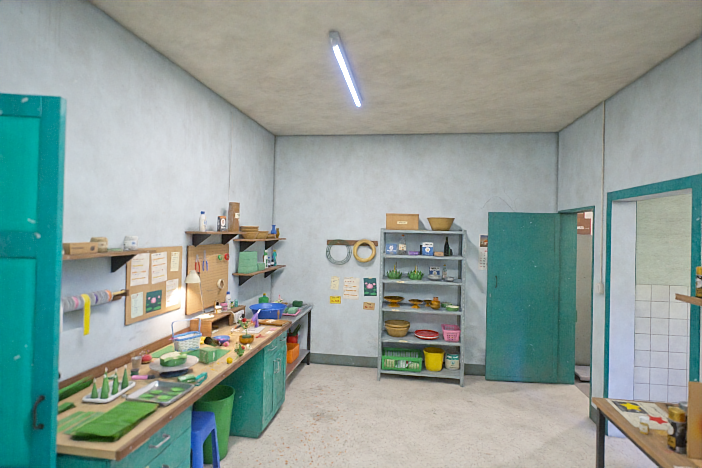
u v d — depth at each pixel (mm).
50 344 1457
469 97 3493
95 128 2193
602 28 2287
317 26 2338
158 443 1820
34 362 1450
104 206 2270
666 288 3374
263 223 4750
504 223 4519
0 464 1441
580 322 4941
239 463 2815
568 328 4475
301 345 4995
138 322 2579
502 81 3111
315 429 3321
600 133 3564
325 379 4443
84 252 1967
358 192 4914
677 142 2531
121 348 2430
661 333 3375
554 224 4479
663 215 3387
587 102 3552
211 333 3140
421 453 2997
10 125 1448
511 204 4649
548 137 4599
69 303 1935
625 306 3311
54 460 1478
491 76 3018
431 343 4369
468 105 3711
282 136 5066
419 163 4810
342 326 4922
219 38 2514
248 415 3161
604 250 3445
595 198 3633
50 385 1456
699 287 2154
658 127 2729
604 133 3488
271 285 5062
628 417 2092
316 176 4995
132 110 2481
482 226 4693
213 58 2812
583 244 4948
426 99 3571
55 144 1463
